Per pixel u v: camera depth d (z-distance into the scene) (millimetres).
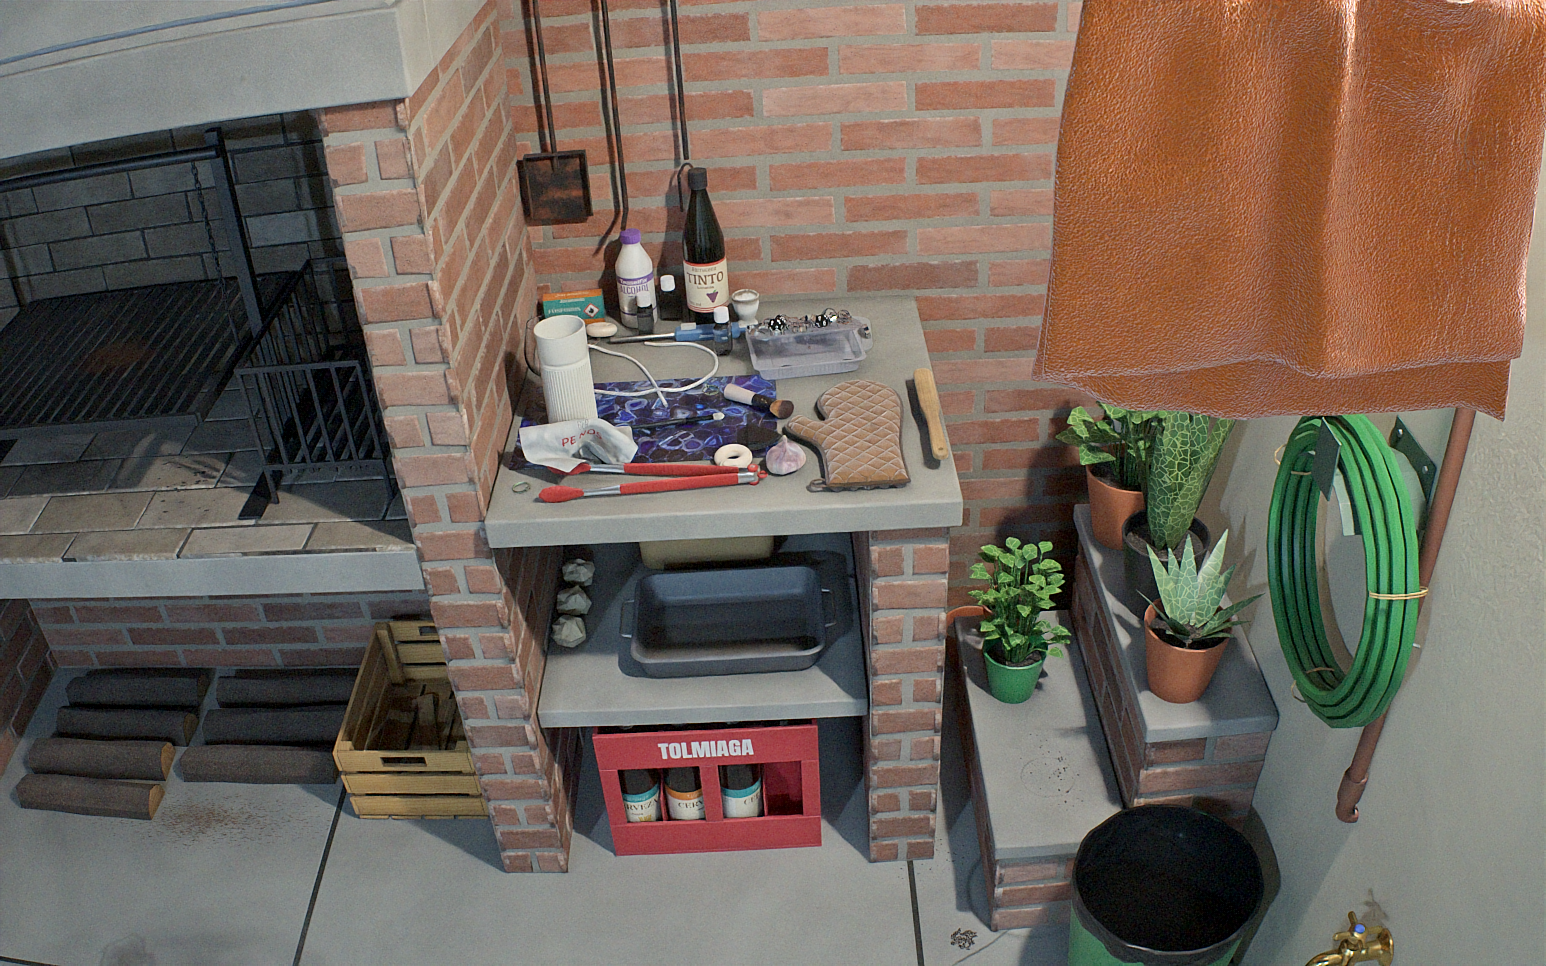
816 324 2219
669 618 2403
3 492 2168
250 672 2929
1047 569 2214
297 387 2186
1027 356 2528
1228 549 2174
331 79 1539
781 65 2204
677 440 2068
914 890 2329
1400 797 1470
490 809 2300
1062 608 2886
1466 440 1263
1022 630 2272
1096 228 808
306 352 2251
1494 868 1204
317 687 2806
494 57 2122
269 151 2232
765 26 2163
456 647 2082
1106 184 790
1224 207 796
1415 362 857
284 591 2018
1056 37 2168
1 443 2304
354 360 1923
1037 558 2806
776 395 2169
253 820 2538
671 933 2279
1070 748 2252
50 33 1514
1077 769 2209
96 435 2319
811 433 2022
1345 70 743
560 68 2203
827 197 2344
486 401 1997
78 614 2854
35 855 2438
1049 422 2612
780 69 2208
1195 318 839
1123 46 740
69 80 1519
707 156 2298
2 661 2695
